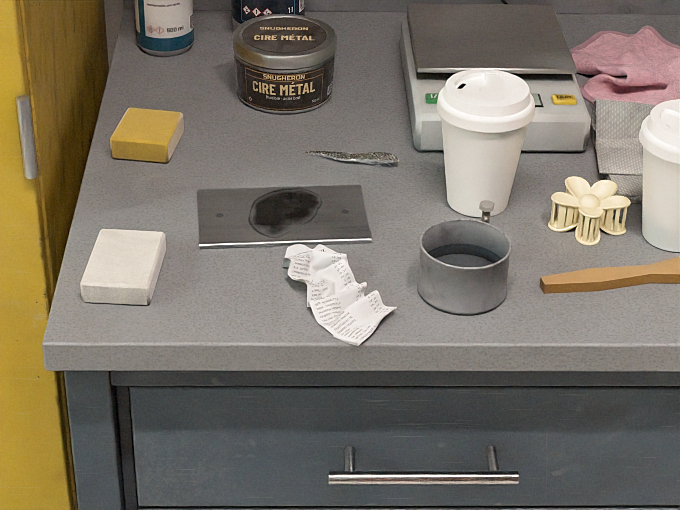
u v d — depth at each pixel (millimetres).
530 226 1361
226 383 1256
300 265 1267
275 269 1290
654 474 1333
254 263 1297
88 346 1192
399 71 1634
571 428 1300
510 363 1214
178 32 1637
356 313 1222
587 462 1323
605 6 1776
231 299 1249
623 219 1344
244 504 1340
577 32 1735
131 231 1297
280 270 1289
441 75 1527
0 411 1456
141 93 1574
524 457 1318
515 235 1347
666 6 1778
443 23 1598
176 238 1329
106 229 1299
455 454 1313
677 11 1783
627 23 1760
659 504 1354
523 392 1275
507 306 1249
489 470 1286
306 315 1231
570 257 1317
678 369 1222
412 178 1432
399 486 1333
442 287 1227
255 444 1300
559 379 1263
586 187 1368
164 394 1266
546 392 1276
